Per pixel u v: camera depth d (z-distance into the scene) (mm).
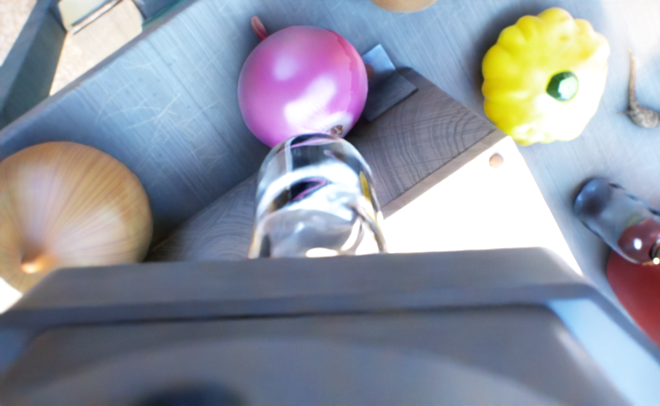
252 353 53
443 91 434
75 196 394
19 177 395
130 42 449
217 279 125
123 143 460
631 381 117
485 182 371
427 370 53
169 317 113
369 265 128
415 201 365
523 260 127
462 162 367
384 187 388
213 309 114
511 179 374
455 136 389
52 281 128
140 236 421
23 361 101
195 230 470
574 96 472
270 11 450
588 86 475
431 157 386
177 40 443
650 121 541
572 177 559
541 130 487
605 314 114
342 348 55
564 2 498
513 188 377
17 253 388
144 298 117
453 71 498
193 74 454
